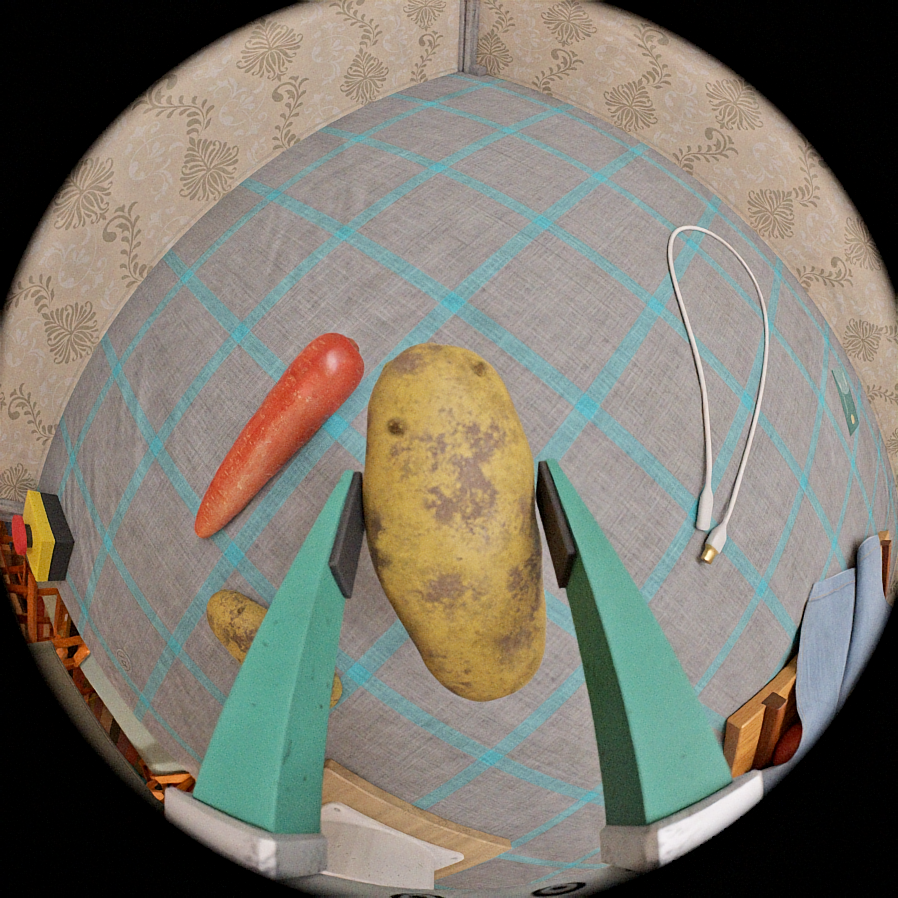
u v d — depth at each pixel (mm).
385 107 293
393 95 300
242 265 247
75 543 201
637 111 251
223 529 211
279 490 217
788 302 256
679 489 220
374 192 260
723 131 187
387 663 199
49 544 161
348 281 242
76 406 225
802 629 187
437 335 235
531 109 295
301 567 69
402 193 259
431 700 195
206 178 227
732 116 155
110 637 187
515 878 145
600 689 51
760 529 214
